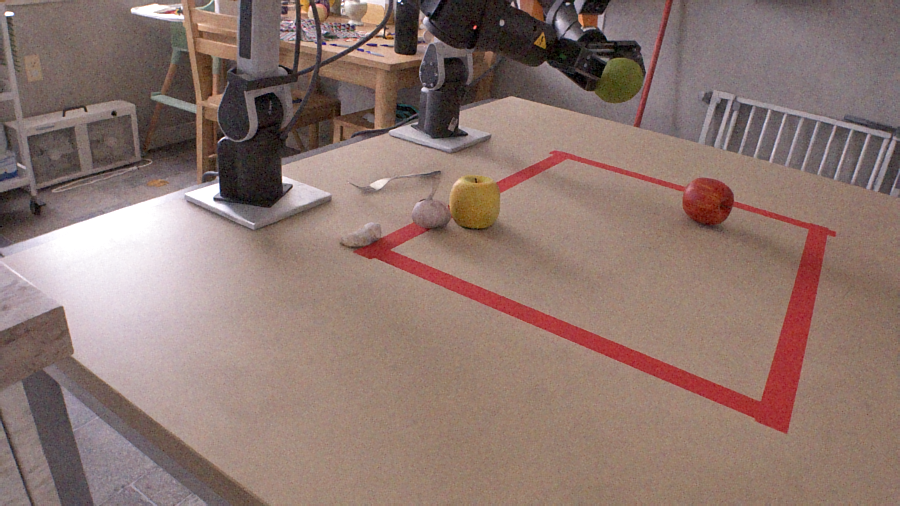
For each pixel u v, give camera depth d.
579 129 1.482
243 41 0.814
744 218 1.078
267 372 0.596
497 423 0.565
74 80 2.794
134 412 0.540
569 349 0.679
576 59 0.726
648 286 0.823
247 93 0.824
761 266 0.912
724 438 0.573
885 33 1.860
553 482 0.509
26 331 0.367
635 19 2.266
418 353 0.647
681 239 0.969
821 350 0.723
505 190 1.078
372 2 2.740
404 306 0.723
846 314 0.807
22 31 2.522
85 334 0.616
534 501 0.489
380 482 0.491
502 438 0.549
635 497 0.501
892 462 0.560
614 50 0.932
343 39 2.309
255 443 0.514
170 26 2.946
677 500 0.502
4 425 0.376
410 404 0.576
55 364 0.616
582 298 0.778
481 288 0.776
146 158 3.132
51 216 2.471
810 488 0.524
